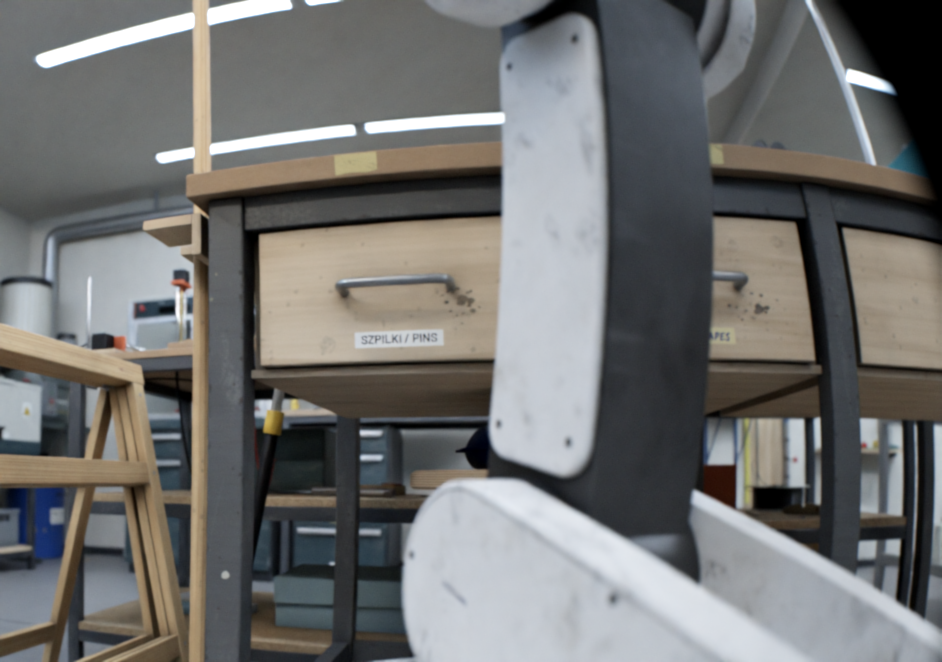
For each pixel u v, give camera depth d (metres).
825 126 2.267
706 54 0.326
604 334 0.331
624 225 0.318
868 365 0.470
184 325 2.242
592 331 0.332
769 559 0.304
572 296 0.346
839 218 0.465
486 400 0.906
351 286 0.677
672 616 0.232
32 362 1.236
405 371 0.701
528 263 0.383
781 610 0.291
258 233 0.764
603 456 0.340
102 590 3.251
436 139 3.569
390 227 0.696
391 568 1.821
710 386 0.655
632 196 0.315
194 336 0.895
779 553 0.297
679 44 0.305
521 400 0.395
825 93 1.993
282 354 0.744
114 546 4.769
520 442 0.396
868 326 0.460
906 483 0.896
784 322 0.512
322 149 3.842
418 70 2.879
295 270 0.739
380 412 1.118
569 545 0.301
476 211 0.651
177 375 1.781
